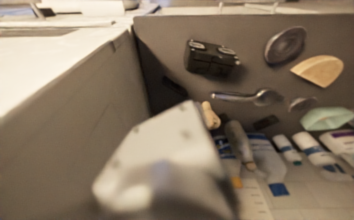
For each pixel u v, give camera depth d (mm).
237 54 318
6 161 69
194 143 56
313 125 519
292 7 563
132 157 74
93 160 143
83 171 127
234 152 482
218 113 494
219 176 58
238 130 483
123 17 333
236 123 511
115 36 207
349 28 278
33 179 83
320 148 543
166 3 900
